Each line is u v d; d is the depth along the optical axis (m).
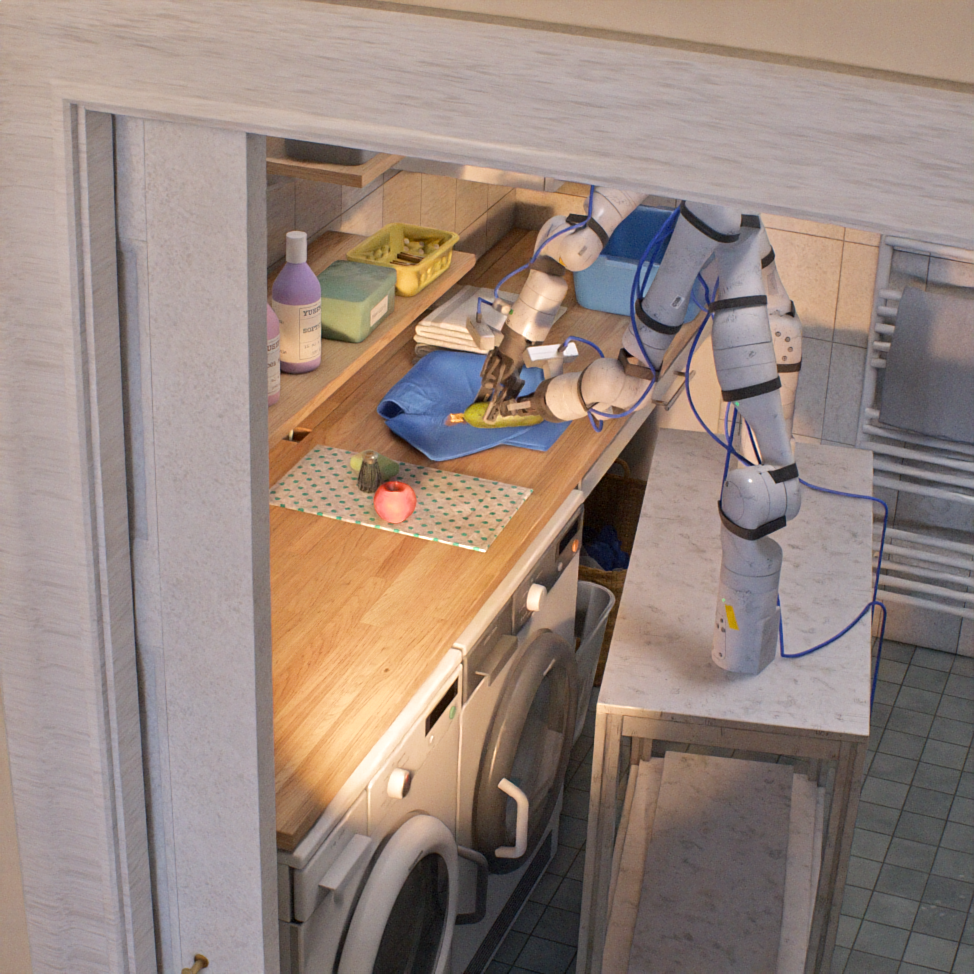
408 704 3.122
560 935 3.940
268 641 1.958
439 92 1.546
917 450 4.728
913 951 3.915
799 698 3.085
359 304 3.329
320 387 3.207
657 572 3.417
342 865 2.883
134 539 1.935
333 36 1.547
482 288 4.244
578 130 1.519
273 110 1.607
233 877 2.069
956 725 4.634
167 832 2.085
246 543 1.879
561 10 1.496
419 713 3.124
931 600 4.877
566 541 3.712
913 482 4.766
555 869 4.127
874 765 4.485
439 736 3.234
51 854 2.052
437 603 3.296
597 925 3.249
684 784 3.978
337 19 1.539
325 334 3.374
